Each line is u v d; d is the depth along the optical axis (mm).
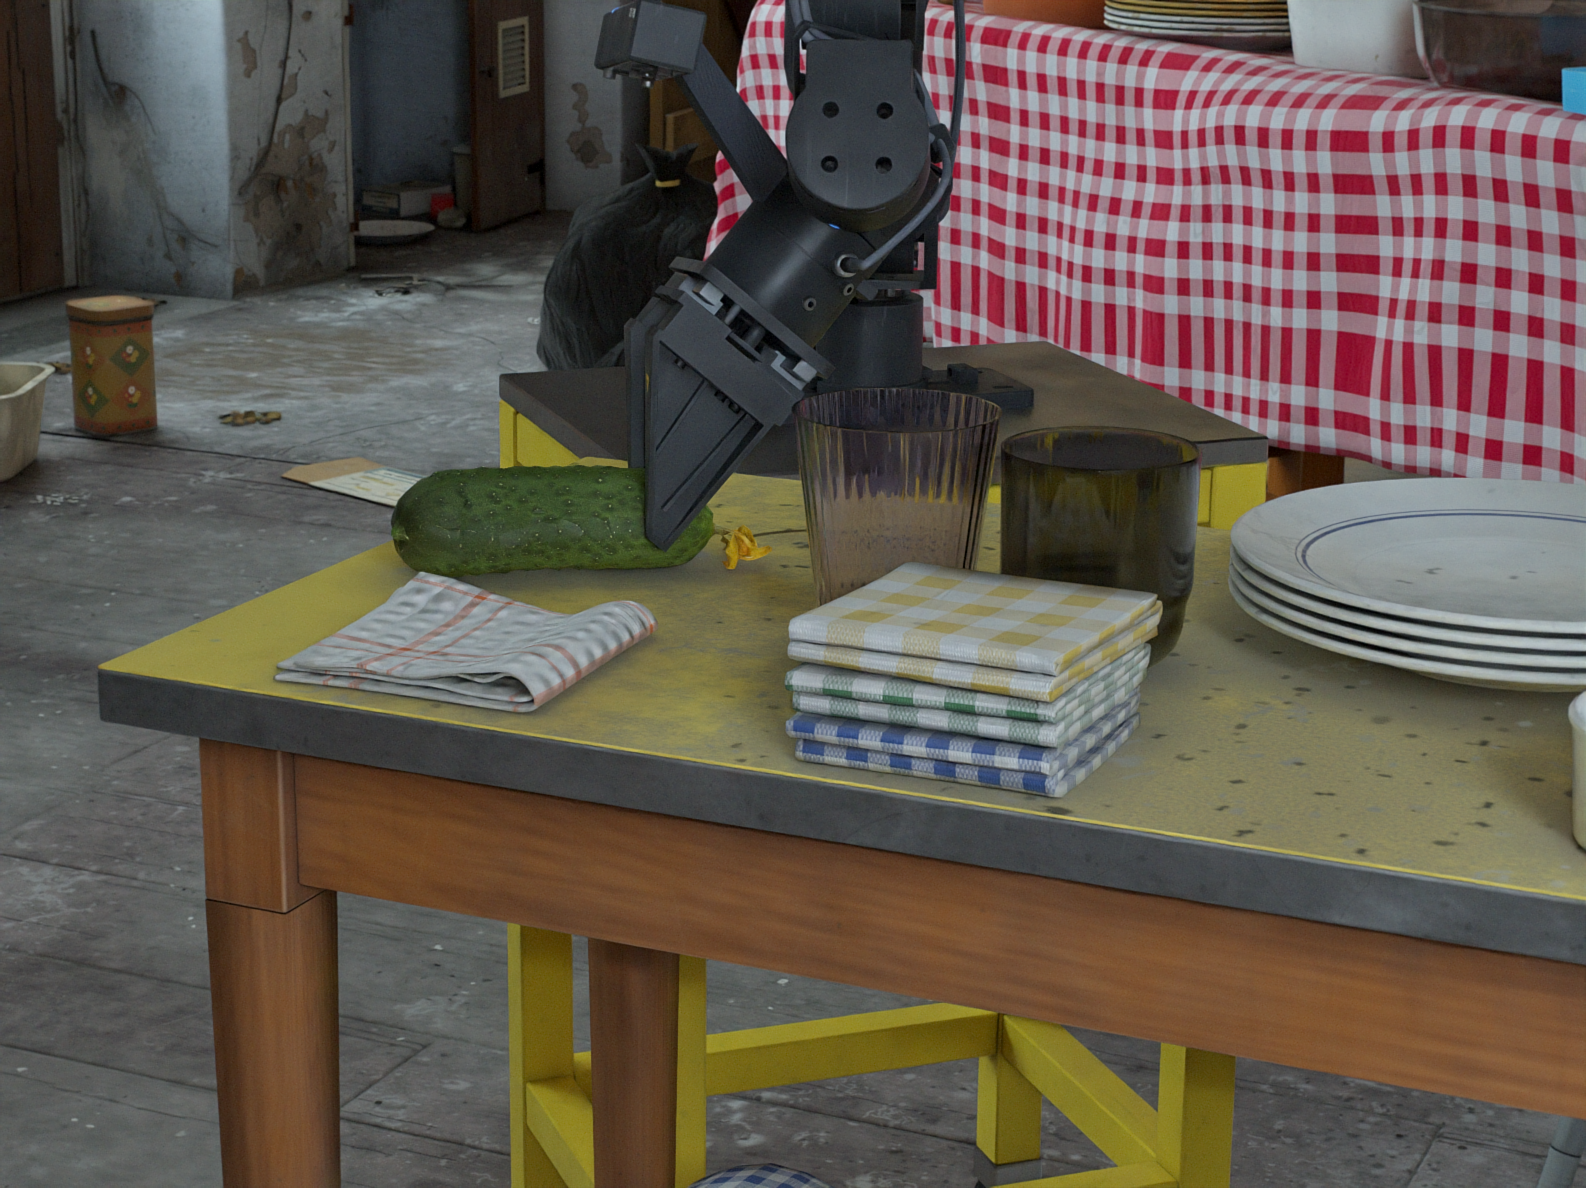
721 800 1138
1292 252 2837
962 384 1879
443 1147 2416
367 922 2874
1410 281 2699
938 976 1157
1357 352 2789
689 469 1363
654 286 4992
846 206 1287
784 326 1339
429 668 1211
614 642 1249
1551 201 2535
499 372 5336
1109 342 3160
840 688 1119
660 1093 1632
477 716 1185
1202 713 1197
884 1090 2526
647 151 5075
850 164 1288
